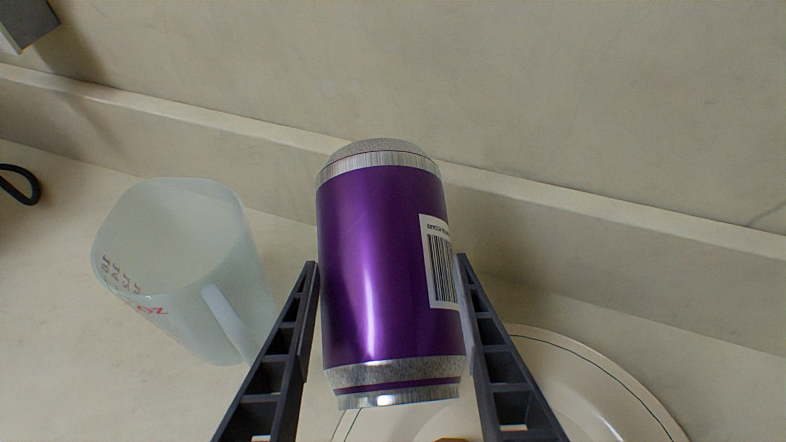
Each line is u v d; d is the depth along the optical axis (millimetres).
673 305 333
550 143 292
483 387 149
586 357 323
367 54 291
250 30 311
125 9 338
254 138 363
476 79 277
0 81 438
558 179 312
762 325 316
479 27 252
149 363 360
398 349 188
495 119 293
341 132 353
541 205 306
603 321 359
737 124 241
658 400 322
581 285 354
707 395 322
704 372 331
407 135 331
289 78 331
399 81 298
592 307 367
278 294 391
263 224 438
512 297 376
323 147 349
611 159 285
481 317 174
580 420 309
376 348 189
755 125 239
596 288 350
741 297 303
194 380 350
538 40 246
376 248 202
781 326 310
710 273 297
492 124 297
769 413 313
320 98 335
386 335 190
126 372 357
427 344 192
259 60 328
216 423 330
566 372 320
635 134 266
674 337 348
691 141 257
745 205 276
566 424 311
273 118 370
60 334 380
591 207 300
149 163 454
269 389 171
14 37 346
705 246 282
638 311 353
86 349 370
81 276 414
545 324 360
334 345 200
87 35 376
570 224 309
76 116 437
